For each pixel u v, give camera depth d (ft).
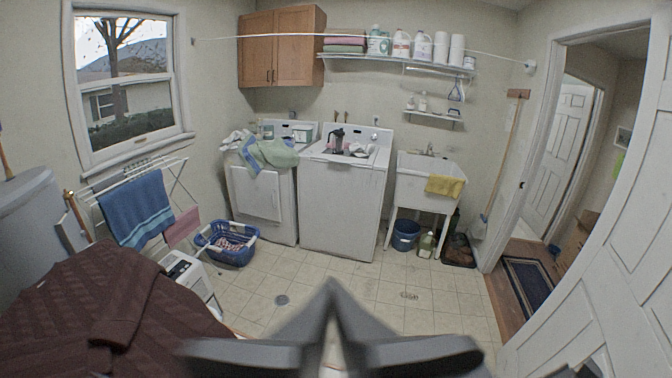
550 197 7.123
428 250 6.406
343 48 5.348
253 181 5.860
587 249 2.067
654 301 0.696
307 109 7.324
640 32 0.930
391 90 6.383
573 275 2.229
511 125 5.183
